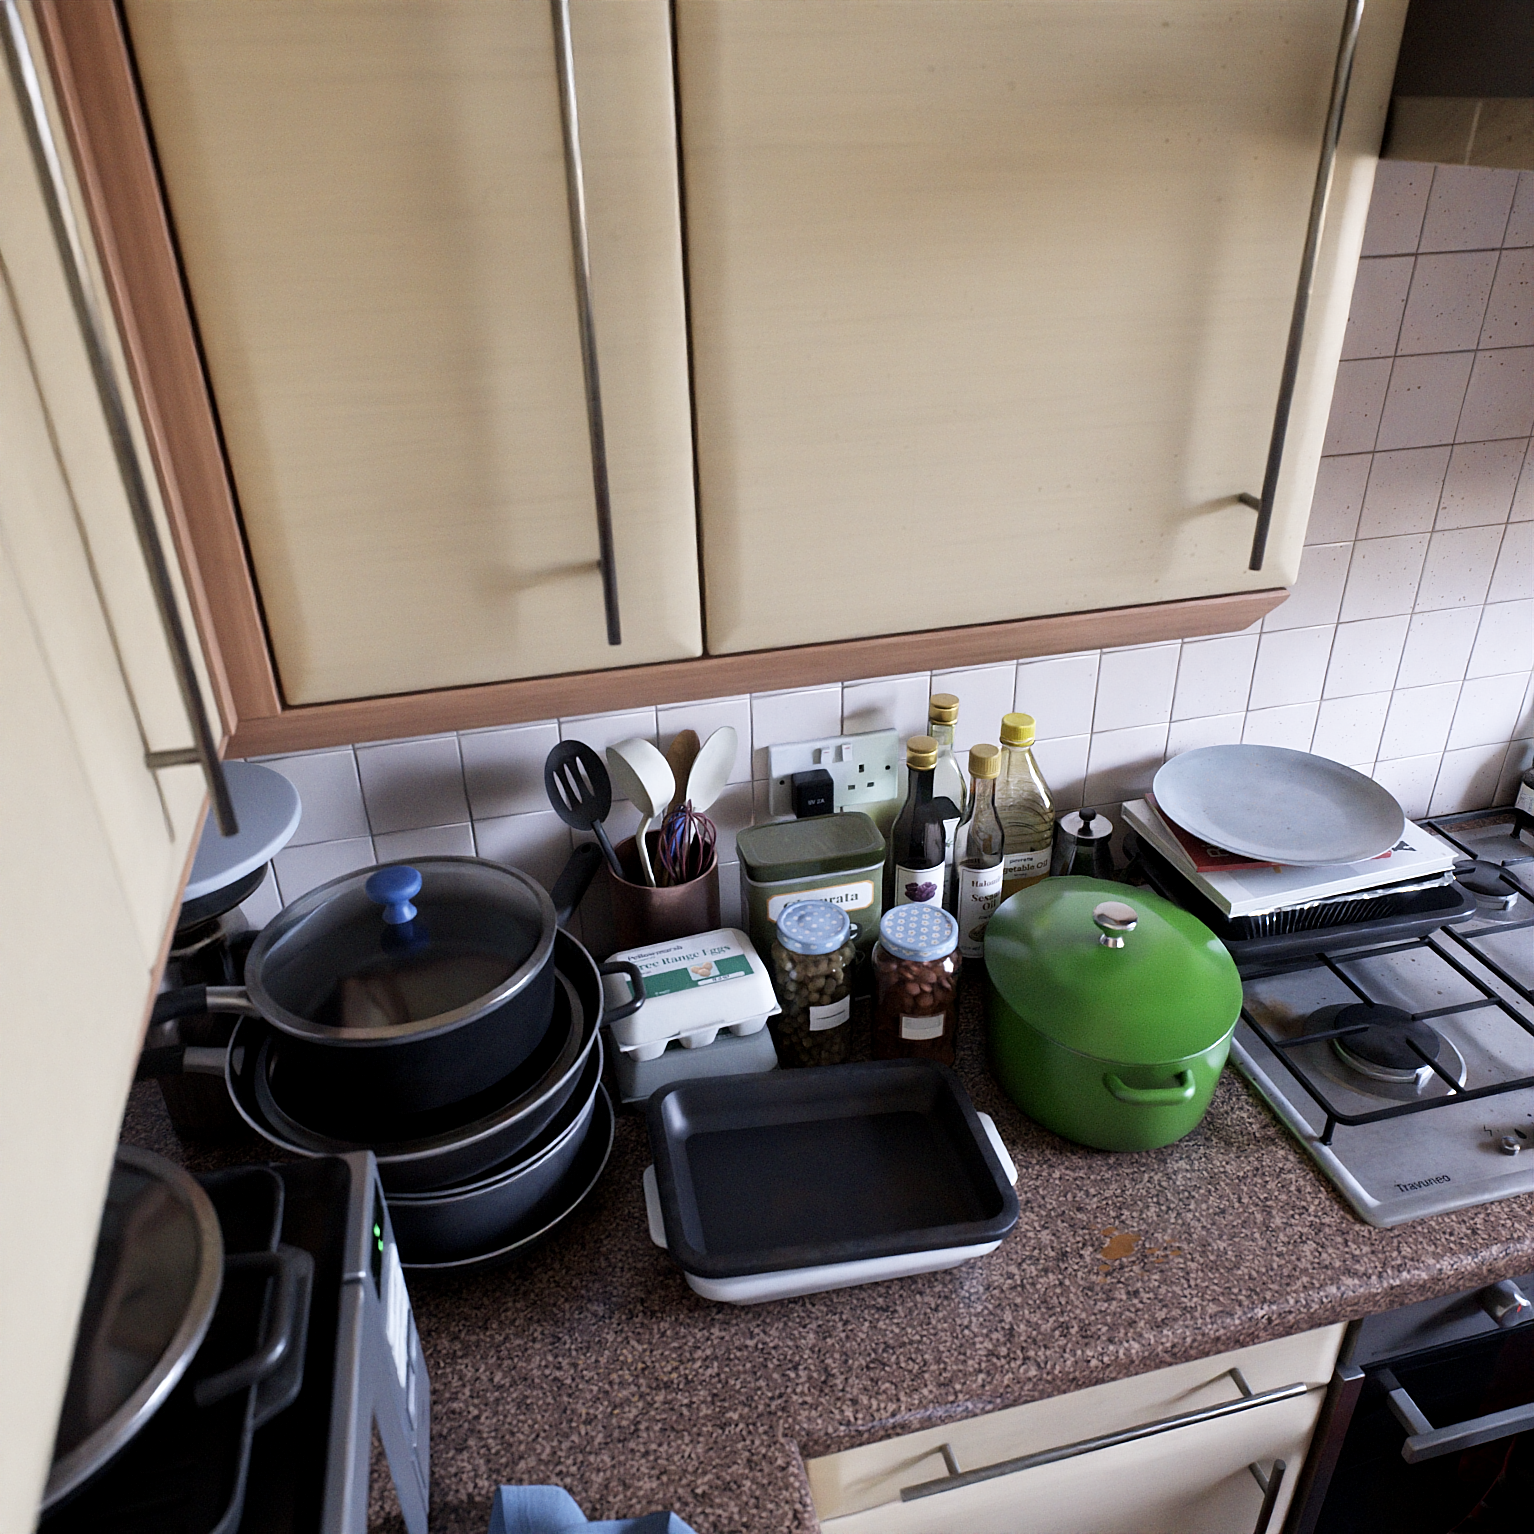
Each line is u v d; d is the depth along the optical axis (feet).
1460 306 4.237
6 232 1.746
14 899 1.411
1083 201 2.734
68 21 2.159
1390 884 4.509
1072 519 3.096
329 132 2.330
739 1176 3.448
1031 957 3.856
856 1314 3.283
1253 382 3.041
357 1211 2.540
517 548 2.787
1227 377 3.018
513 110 2.386
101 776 1.862
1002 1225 3.215
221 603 2.685
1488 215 4.105
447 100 2.352
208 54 2.229
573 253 2.437
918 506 2.978
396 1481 2.485
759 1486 2.889
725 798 4.440
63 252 1.691
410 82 2.324
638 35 2.381
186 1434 2.069
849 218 2.630
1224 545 3.241
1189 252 2.847
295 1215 2.511
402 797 4.130
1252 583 3.333
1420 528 4.631
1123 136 2.689
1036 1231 3.505
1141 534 3.164
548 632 2.898
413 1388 2.775
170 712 2.255
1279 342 3.008
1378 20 2.707
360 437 2.596
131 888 1.943
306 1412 2.138
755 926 4.158
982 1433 3.368
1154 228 2.801
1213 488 3.153
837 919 3.949
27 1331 1.258
